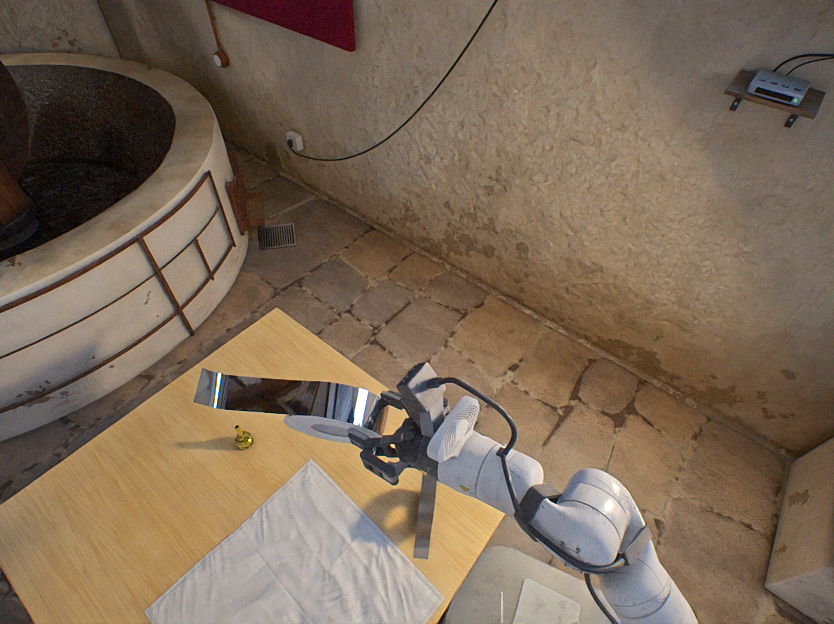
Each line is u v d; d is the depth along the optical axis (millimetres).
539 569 1211
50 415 1722
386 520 880
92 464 925
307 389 622
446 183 2089
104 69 2488
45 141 2617
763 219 1363
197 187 1844
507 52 1555
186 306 1974
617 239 1706
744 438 1830
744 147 1287
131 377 1872
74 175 2602
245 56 2479
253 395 641
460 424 518
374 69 1965
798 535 1456
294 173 2858
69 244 1530
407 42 1781
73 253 1503
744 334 1611
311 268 2371
